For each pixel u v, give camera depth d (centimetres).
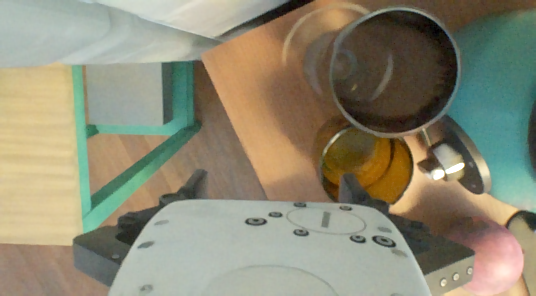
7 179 48.7
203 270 11.1
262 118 40.3
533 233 41.6
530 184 27.2
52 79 46.2
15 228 49.9
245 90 39.8
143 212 19.3
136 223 18.2
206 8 24.0
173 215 15.6
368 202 20.2
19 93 46.6
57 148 47.8
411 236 18.0
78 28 17.0
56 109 46.9
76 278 143.8
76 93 49.0
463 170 31.6
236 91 39.9
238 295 5.3
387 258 12.5
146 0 16.7
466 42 32.7
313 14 38.3
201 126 132.0
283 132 40.5
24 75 46.2
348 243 13.1
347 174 23.6
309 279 5.7
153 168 80.4
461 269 15.9
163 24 29.3
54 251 142.0
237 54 39.2
